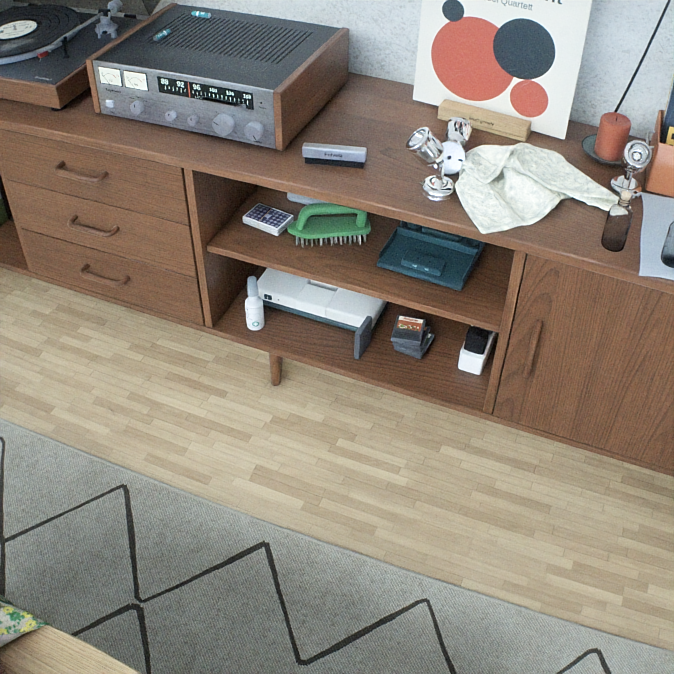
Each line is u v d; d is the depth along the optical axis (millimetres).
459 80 1501
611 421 1446
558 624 1435
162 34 1500
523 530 1592
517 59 1422
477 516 1616
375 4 1609
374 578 1506
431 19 1449
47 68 1537
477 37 1431
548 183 1329
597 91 1548
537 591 1493
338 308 1699
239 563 1524
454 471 1697
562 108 1439
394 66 1692
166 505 1614
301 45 1480
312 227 1567
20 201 1691
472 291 1496
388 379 1627
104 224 1631
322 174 1383
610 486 1669
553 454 1731
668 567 1524
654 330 1273
